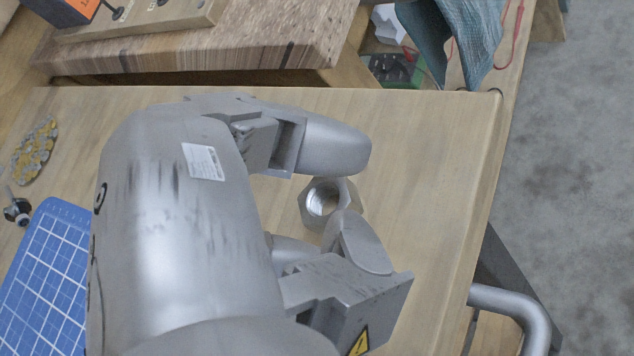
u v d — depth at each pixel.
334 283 0.141
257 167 0.183
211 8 0.377
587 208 1.030
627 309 0.913
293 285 0.134
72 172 0.447
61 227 0.417
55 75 0.579
